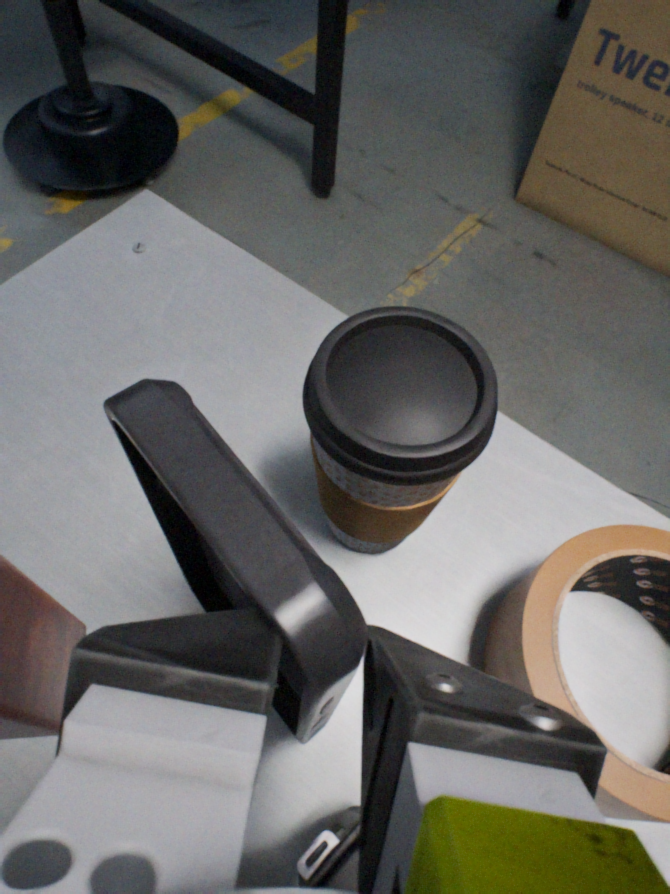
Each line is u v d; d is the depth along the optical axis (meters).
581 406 1.268
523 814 0.061
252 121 1.662
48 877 0.055
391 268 1.425
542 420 1.243
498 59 1.909
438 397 0.190
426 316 0.206
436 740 0.079
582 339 1.359
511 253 1.479
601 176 1.404
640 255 1.482
